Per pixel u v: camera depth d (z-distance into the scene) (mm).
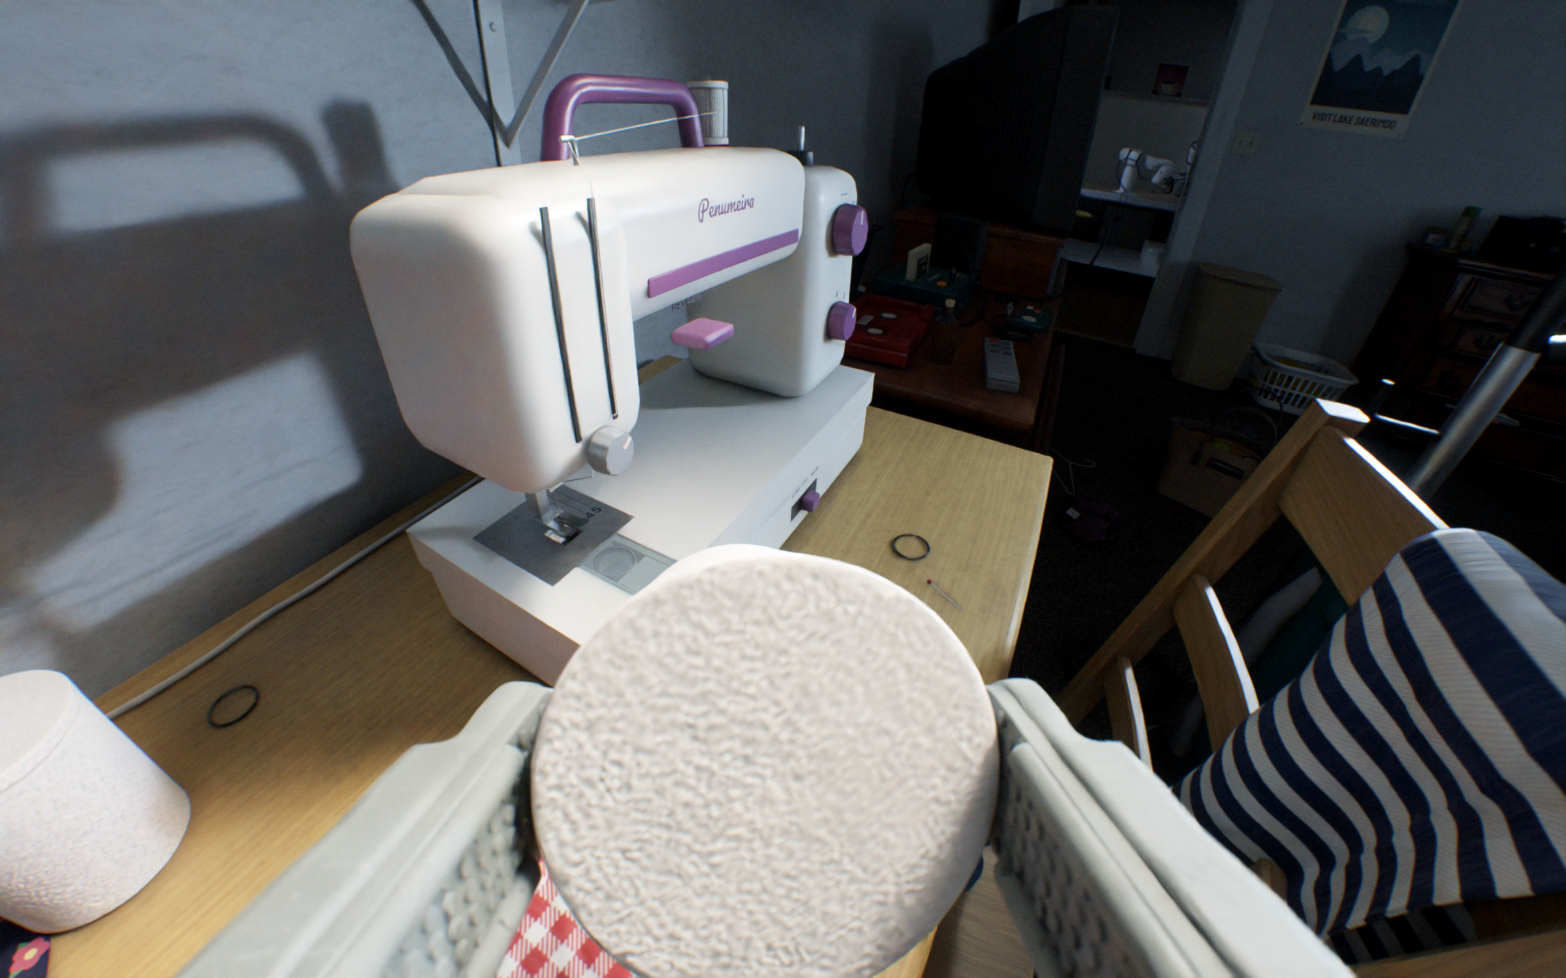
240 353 337
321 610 362
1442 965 140
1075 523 1627
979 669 346
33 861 169
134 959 184
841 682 83
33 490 254
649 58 590
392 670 326
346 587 383
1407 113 1922
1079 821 59
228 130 292
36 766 168
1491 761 151
